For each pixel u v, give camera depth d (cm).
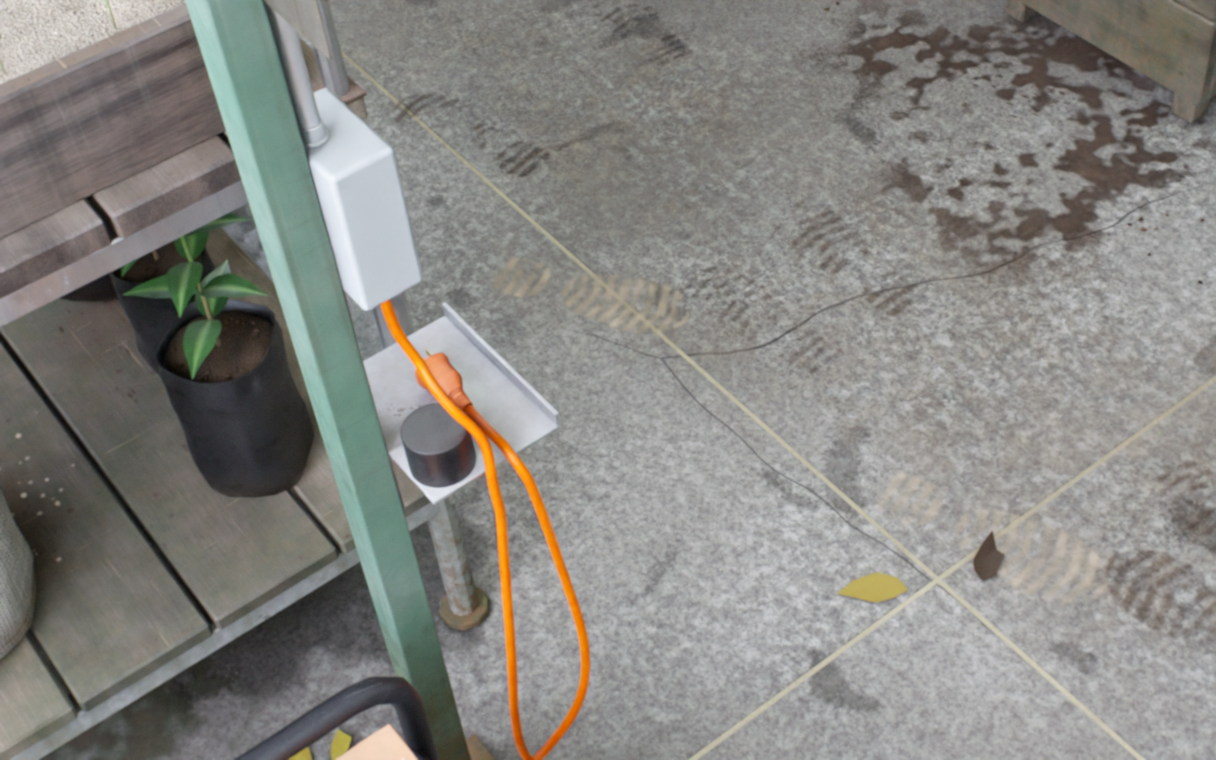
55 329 215.5
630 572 216.7
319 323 139.7
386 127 281.0
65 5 152.7
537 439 153.7
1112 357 237.2
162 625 183.6
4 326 216.4
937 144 270.2
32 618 185.2
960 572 213.9
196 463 192.3
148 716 206.3
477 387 158.4
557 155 273.7
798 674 205.1
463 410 154.6
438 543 202.5
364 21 301.6
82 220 148.0
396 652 172.2
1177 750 195.6
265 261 260.3
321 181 130.2
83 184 148.8
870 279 250.3
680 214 262.4
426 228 263.5
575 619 169.0
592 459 229.8
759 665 206.2
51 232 147.1
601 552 219.1
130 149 149.9
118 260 151.7
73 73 142.6
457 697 205.6
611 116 279.6
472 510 225.0
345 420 147.7
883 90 280.2
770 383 237.4
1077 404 231.7
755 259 254.6
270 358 183.8
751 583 214.5
